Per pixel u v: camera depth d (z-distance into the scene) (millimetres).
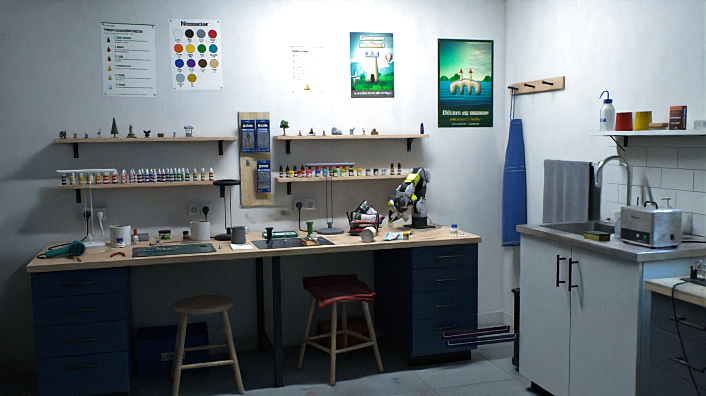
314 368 3822
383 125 4299
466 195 4524
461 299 3809
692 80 2960
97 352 3236
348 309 4341
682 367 2311
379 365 3746
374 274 4349
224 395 3437
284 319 4217
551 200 3945
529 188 4291
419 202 4110
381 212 4349
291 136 3993
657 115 3175
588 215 3608
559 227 3418
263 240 3743
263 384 3584
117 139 3700
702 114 2914
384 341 4308
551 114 4020
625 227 2775
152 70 3843
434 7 4331
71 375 3209
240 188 4059
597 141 3613
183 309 3385
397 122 4326
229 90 3986
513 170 4311
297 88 4107
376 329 4406
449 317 3798
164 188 3924
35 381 3673
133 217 3886
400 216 4088
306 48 4102
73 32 3702
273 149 4098
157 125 3880
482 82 4482
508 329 3600
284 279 4193
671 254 2598
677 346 2329
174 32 3861
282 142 4111
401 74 4305
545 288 3202
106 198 3832
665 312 2378
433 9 4331
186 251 3410
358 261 4332
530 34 4205
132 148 3850
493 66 4496
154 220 3923
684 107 2835
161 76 3863
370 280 4369
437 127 4414
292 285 4213
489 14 4454
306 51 4103
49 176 3731
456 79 4423
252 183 4066
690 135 2984
